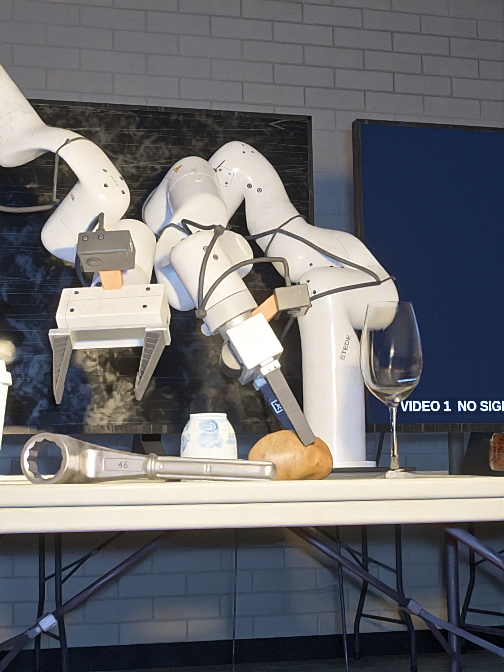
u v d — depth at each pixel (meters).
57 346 1.833
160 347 1.819
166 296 1.884
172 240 2.180
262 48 6.778
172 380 2.458
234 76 6.719
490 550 1.913
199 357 2.476
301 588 6.537
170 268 2.091
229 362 1.972
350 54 6.913
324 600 6.564
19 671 6.102
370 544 6.663
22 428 2.373
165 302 1.875
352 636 6.573
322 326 2.220
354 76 6.907
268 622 6.472
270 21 6.806
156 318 1.835
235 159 2.376
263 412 2.498
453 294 2.628
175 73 6.632
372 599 6.635
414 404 2.581
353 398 2.216
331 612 6.568
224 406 2.479
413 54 7.017
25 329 2.395
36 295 2.407
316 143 6.807
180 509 1.420
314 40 6.864
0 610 6.119
